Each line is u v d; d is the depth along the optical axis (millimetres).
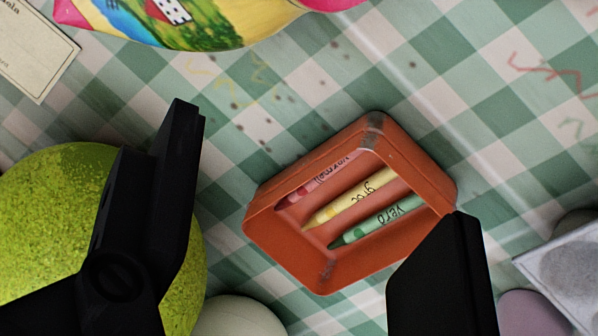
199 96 471
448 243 181
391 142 425
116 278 134
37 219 439
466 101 419
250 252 552
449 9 387
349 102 442
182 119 160
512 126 421
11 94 518
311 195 496
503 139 428
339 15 407
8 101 523
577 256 456
